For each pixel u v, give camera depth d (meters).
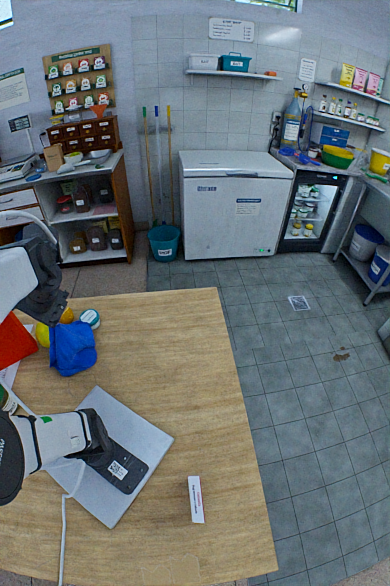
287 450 1.120
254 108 1.745
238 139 1.951
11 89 1.296
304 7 1.073
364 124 1.654
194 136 1.899
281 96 1.666
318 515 0.868
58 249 0.317
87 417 0.321
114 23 1.122
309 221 2.377
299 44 1.315
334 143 1.781
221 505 0.359
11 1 0.765
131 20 1.120
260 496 0.368
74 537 0.298
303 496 0.945
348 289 1.971
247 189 1.687
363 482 0.949
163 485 0.384
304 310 1.800
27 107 1.451
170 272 2.076
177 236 2.008
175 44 1.307
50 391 0.501
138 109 1.664
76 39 1.154
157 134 1.718
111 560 0.277
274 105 1.727
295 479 1.010
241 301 1.858
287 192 1.728
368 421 1.187
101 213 1.788
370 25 1.096
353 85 1.460
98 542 0.298
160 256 2.105
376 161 1.689
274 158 1.846
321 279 2.052
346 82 1.426
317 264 2.200
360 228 1.885
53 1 0.876
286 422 1.228
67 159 1.496
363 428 1.161
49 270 0.294
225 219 1.863
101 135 1.607
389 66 1.330
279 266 2.159
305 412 1.262
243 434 0.455
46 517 0.315
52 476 0.362
